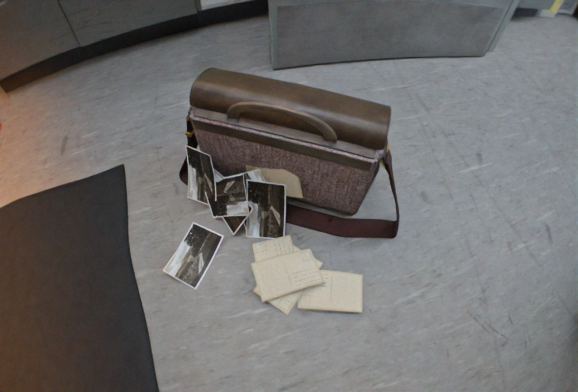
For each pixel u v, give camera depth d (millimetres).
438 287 694
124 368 571
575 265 718
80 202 753
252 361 609
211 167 698
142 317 628
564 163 890
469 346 627
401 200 801
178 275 682
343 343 633
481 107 982
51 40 859
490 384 582
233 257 716
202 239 730
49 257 679
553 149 915
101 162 827
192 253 715
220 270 700
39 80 1007
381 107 577
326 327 649
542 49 1222
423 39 1003
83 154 839
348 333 644
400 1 854
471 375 595
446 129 923
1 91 988
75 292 644
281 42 917
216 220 758
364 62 1054
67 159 829
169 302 658
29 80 994
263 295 661
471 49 1076
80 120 902
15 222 712
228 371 596
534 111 997
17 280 640
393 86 1001
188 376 585
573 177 864
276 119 573
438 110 960
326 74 1014
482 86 1036
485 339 633
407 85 1008
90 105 934
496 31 1006
